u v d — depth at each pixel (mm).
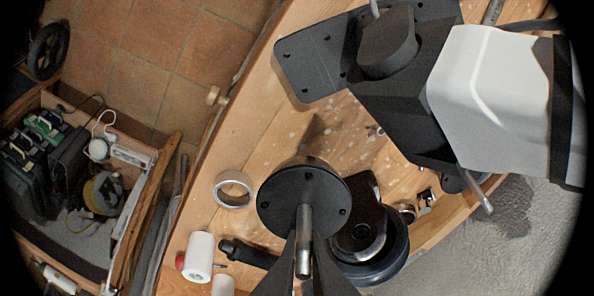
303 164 201
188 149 1331
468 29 97
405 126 132
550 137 59
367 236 257
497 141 85
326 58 240
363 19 207
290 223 219
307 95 260
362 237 260
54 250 787
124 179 1153
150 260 1137
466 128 96
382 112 133
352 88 143
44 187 710
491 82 79
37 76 742
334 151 313
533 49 69
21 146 646
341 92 272
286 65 242
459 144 109
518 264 292
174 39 1010
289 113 283
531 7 201
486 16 213
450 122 101
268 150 308
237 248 371
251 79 259
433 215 443
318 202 211
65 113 892
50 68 856
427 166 149
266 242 408
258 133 294
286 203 212
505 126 76
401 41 119
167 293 410
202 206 355
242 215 368
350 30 219
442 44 106
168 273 447
